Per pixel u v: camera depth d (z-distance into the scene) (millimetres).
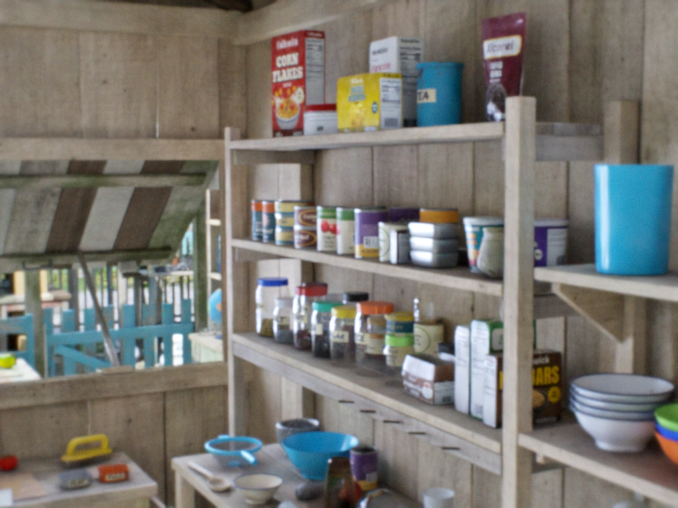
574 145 1865
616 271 1619
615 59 1928
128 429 3504
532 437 1731
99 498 2989
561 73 2069
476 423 1976
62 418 3396
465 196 2400
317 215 2612
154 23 3382
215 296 5723
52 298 7599
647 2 1846
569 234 2070
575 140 1866
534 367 1952
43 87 3286
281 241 2751
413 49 2349
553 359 1970
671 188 1616
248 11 3524
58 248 3871
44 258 3871
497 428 1930
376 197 2792
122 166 3509
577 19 2019
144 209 3793
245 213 3642
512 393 1801
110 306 6450
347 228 2423
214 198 5866
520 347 1787
